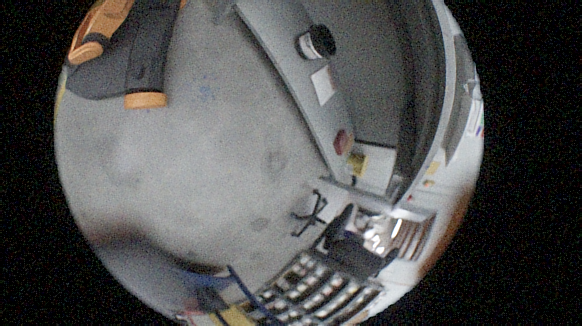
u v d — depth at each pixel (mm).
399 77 624
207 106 626
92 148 223
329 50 659
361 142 1294
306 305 555
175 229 524
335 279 814
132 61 241
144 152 446
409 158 454
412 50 367
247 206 827
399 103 751
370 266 351
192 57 540
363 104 1067
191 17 477
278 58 606
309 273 1085
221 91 659
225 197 726
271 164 910
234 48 663
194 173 610
